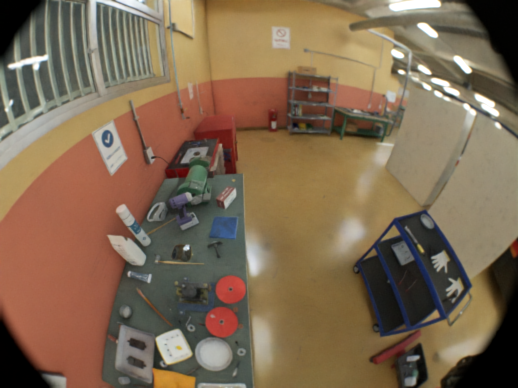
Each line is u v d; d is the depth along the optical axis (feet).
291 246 5.623
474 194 2.821
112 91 2.162
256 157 10.643
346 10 6.907
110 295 1.789
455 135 3.633
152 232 3.062
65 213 1.283
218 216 3.407
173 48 4.071
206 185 3.802
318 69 11.121
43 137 0.865
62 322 0.647
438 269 1.705
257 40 9.555
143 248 2.738
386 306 2.954
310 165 9.782
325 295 4.098
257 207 7.200
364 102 12.841
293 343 3.074
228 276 2.364
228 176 4.550
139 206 3.276
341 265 4.825
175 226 3.211
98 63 1.547
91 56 1.371
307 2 7.051
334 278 4.498
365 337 2.753
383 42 8.361
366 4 4.899
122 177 2.709
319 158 10.470
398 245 3.413
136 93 2.915
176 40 4.409
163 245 2.832
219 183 4.316
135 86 2.973
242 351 1.486
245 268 2.524
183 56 5.416
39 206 0.846
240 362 1.355
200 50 7.795
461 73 6.366
